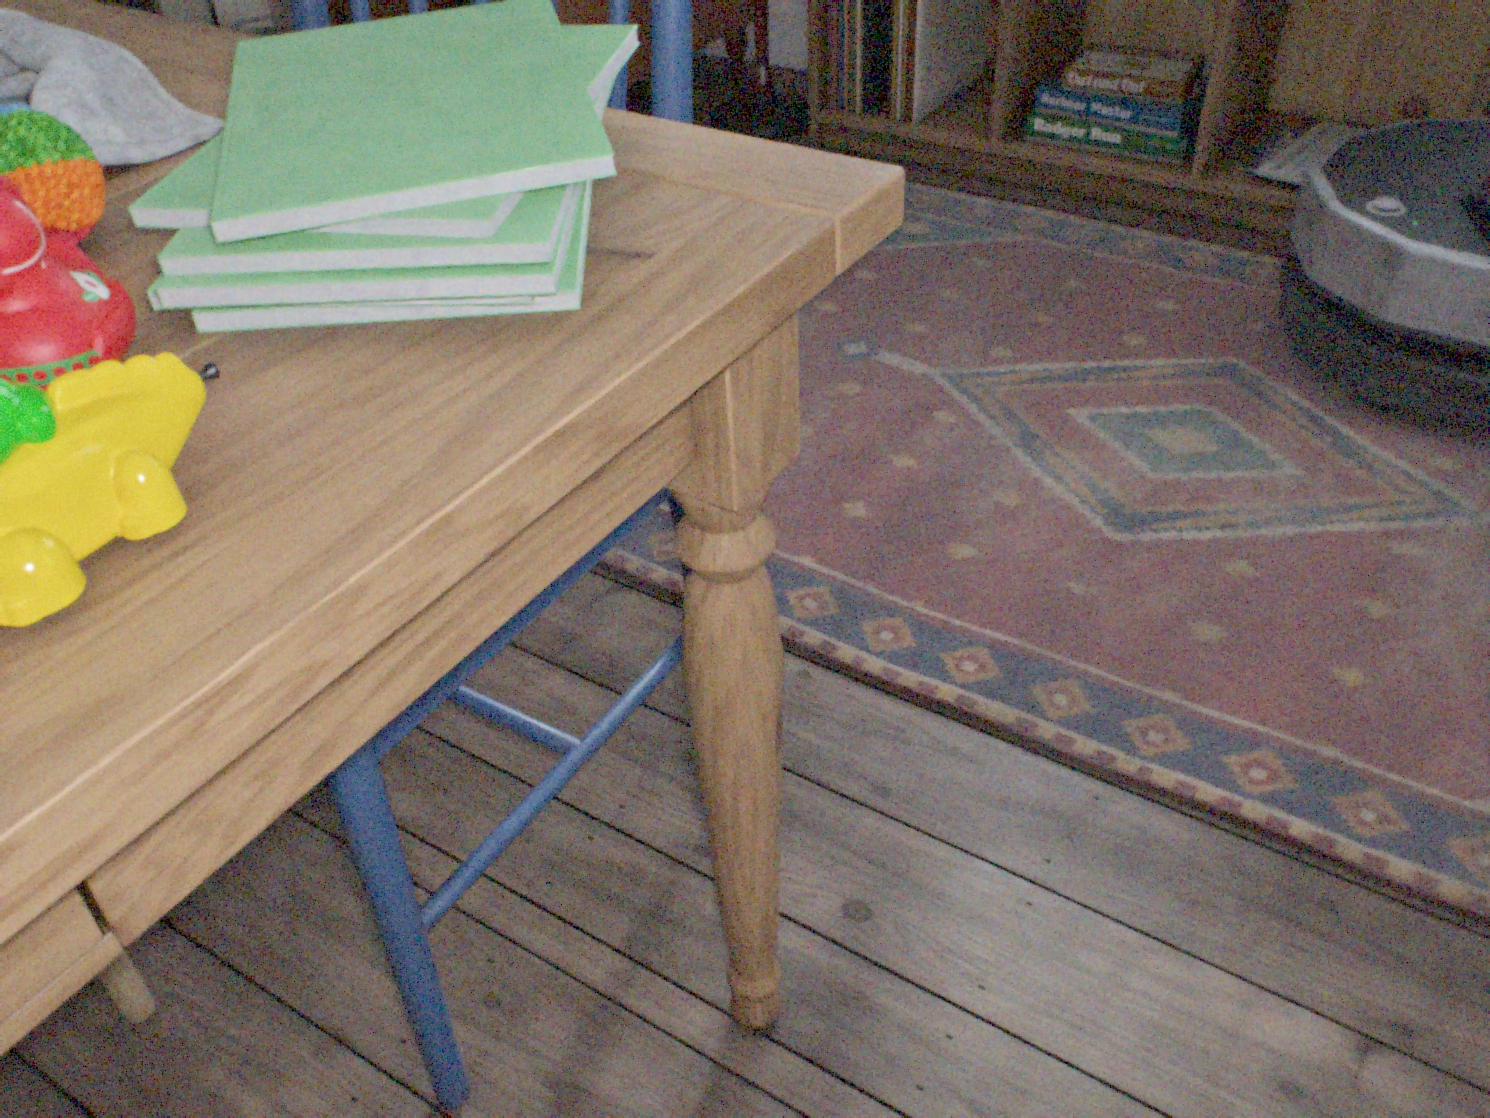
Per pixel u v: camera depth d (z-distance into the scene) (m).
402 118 0.608
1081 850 1.264
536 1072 1.107
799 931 1.205
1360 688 1.409
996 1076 1.086
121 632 0.422
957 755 1.366
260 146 0.594
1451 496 1.665
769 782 0.923
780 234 0.635
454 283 0.555
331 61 0.673
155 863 0.491
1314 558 1.582
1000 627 1.510
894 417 1.870
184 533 0.463
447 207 0.552
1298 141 2.367
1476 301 1.629
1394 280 1.677
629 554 1.648
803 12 2.996
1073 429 1.825
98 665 0.410
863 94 2.598
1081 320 2.066
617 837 1.300
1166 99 2.332
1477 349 1.660
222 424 0.520
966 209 2.412
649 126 0.756
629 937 1.208
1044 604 1.538
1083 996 1.141
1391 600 1.517
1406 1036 1.101
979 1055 1.102
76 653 0.415
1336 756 1.335
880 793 1.330
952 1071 1.091
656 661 1.195
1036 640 1.490
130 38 0.930
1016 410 1.870
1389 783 1.305
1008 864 1.254
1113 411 1.857
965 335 2.047
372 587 0.449
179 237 0.571
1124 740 1.364
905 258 2.265
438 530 0.469
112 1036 1.154
